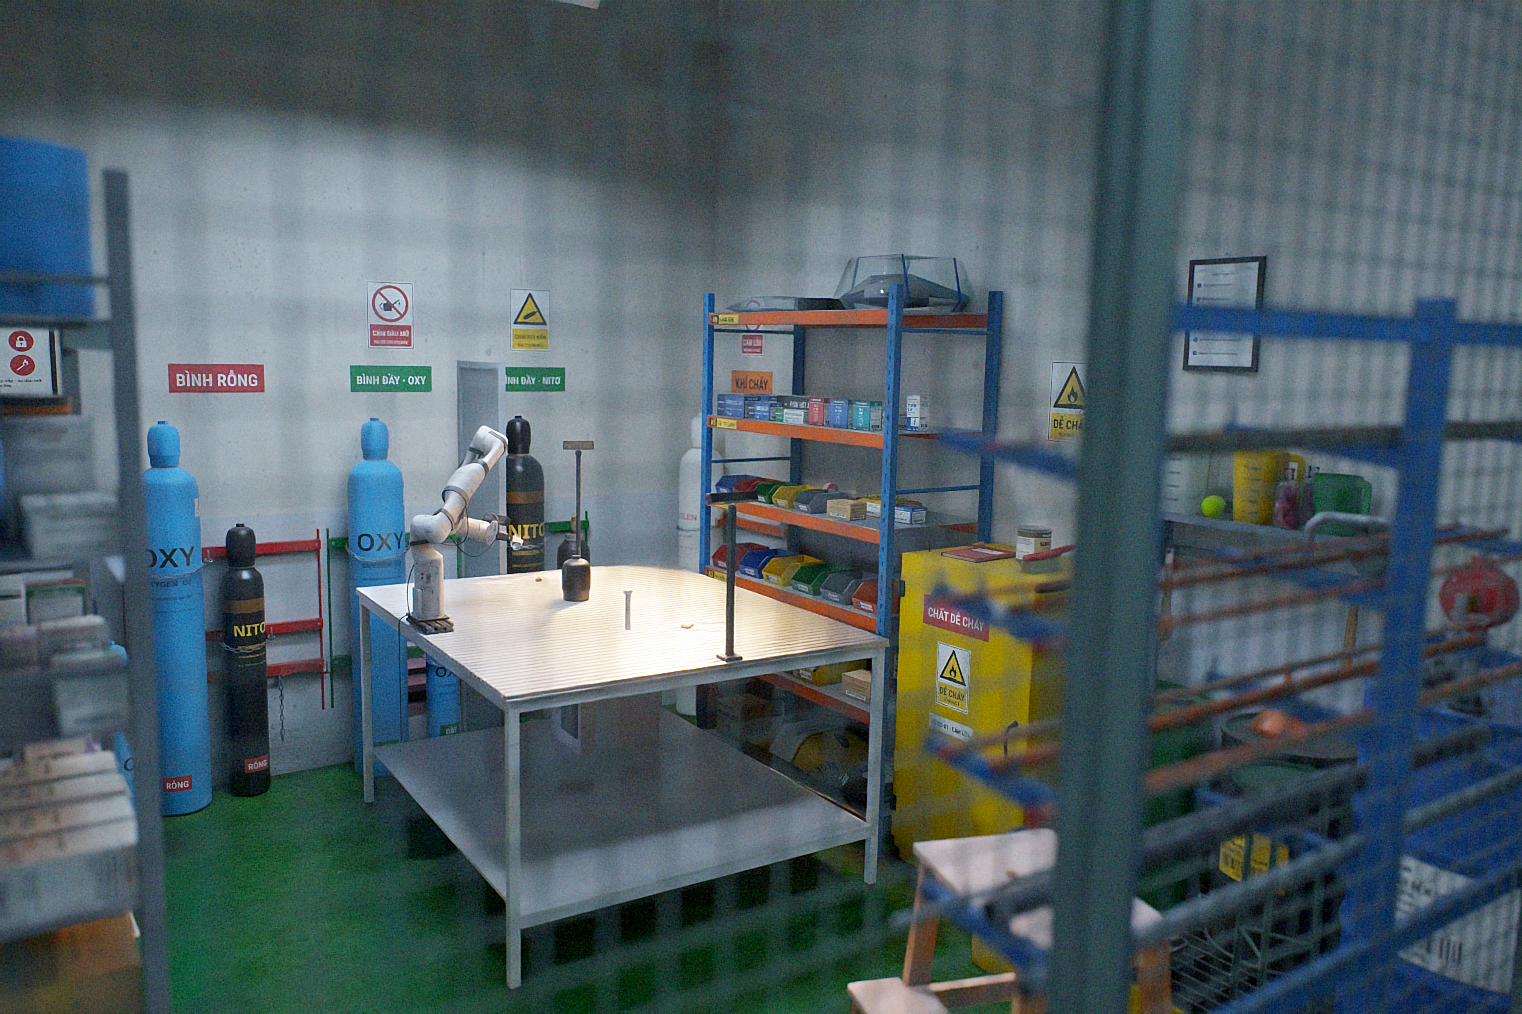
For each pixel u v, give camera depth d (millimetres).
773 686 5463
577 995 3206
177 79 4265
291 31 4464
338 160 4619
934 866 2527
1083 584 1066
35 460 1847
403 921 3593
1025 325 4065
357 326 4740
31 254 1583
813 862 4071
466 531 724
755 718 4937
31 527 1635
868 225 4716
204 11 4288
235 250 4446
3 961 1781
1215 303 1198
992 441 1255
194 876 3862
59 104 578
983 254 4208
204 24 610
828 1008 955
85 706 1699
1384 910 1562
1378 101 3034
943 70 4319
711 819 3857
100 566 611
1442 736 1530
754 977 906
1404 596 1515
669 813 837
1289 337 1282
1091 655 1073
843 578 4375
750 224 5397
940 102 4342
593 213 5272
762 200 5308
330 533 4780
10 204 572
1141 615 1089
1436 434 1421
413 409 4913
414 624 3787
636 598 4292
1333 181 1221
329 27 4540
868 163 4694
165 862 3960
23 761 2186
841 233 4860
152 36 4204
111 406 607
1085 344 1048
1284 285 3275
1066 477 1236
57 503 599
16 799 1912
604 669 3341
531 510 4994
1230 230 3401
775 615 4077
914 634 3931
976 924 1388
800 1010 3157
